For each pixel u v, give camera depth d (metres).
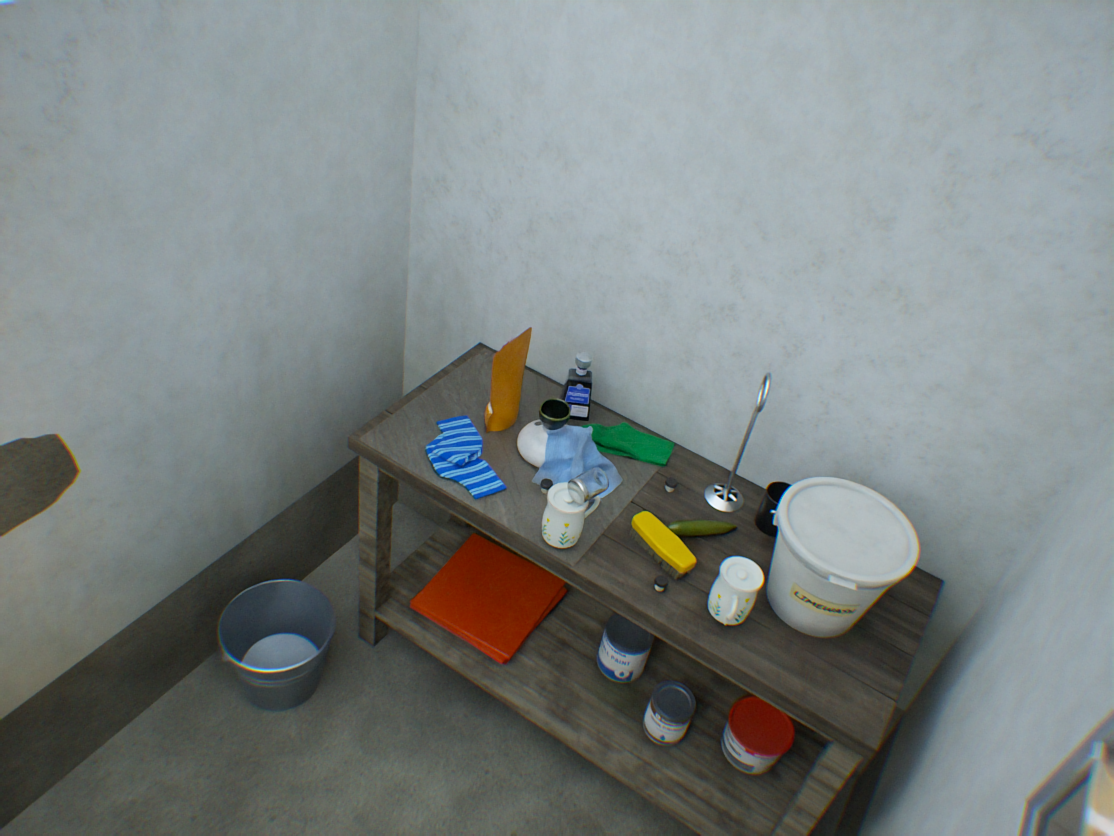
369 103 2.039
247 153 1.800
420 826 2.236
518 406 2.201
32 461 1.690
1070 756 0.979
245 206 1.860
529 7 1.891
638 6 1.764
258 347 2.093
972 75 1.513
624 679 2.432
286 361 2.205
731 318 1.998
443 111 2.146
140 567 2.089
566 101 1.954
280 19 1.720
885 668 1.816
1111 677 0.974
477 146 2.142
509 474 2.078
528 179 2.110
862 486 1.873
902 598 1.968
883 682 1.789
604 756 2.268
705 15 1.703
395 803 2.271
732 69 1.725
